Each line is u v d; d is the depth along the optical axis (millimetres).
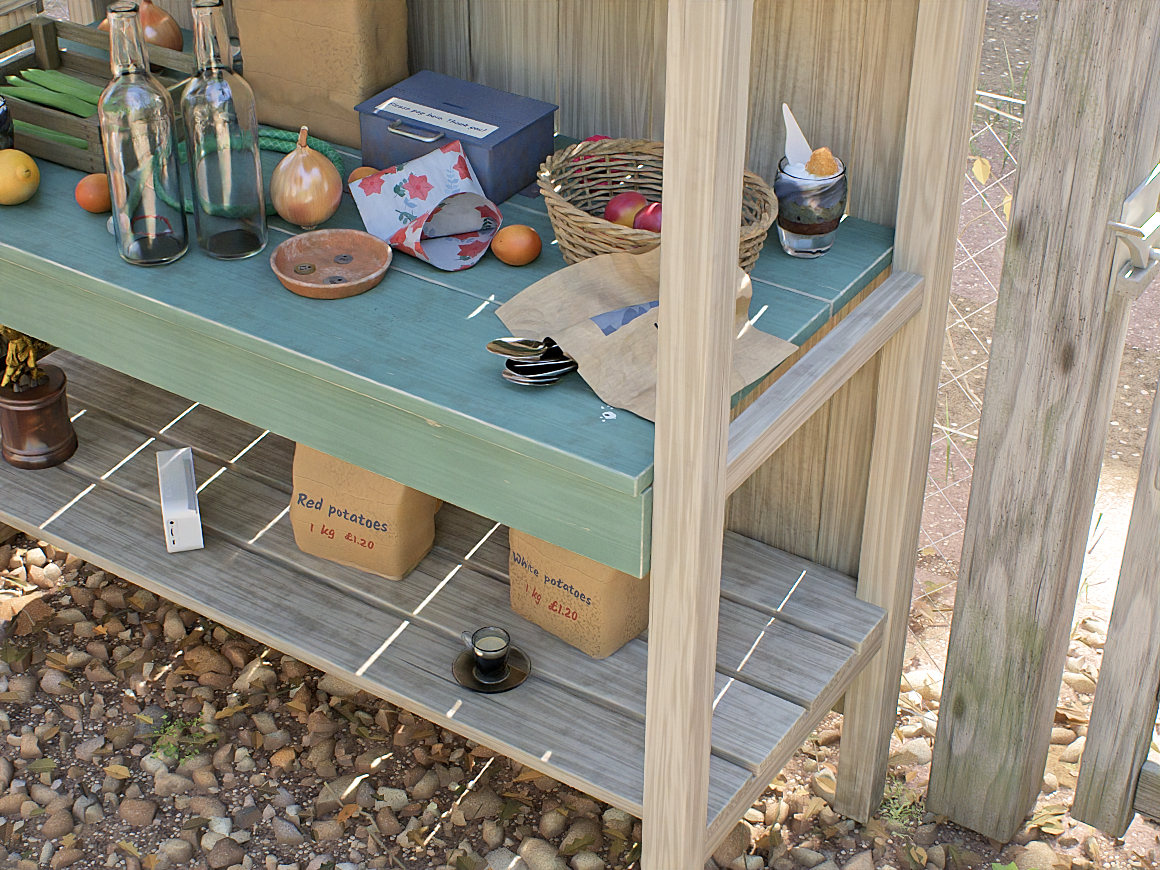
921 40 1960
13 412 2540
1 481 2562
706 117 1535
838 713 2751
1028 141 2018
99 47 2435
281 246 2051
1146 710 2307
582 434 1791
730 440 1820
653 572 1812
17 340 2512
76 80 2424
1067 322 2094
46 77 2409
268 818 2576
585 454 1764
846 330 1992
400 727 2697
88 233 2121
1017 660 2352
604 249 1976
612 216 2030
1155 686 2285
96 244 2099
